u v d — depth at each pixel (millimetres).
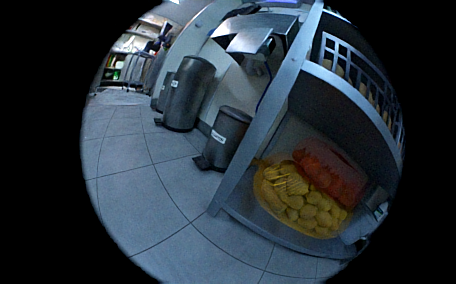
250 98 617
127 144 258
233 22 223
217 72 718
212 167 484
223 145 443
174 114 565
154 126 525
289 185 239
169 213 190
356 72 140
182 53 678
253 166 484
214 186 399
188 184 335
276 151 581
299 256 154
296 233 184
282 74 128
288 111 511
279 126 550
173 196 251
